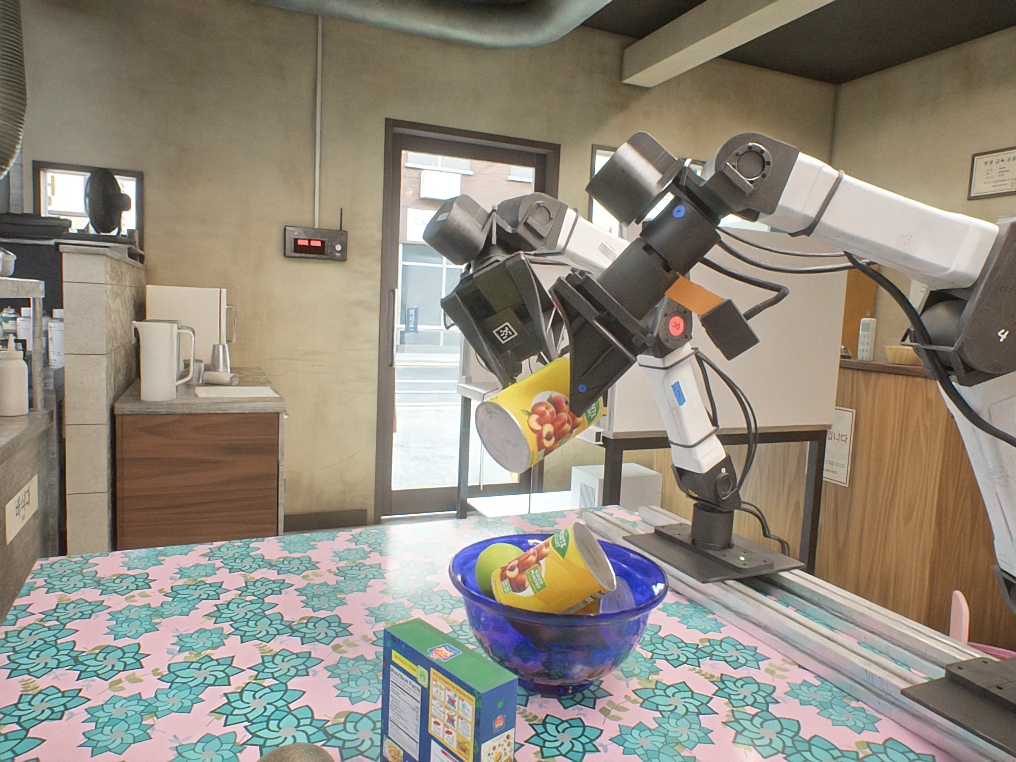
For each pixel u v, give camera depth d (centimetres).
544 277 352.4
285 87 333.1
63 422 312.0
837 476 267.8
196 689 71.9
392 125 354.2
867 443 256.0
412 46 354.4
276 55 330.0
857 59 419.9
